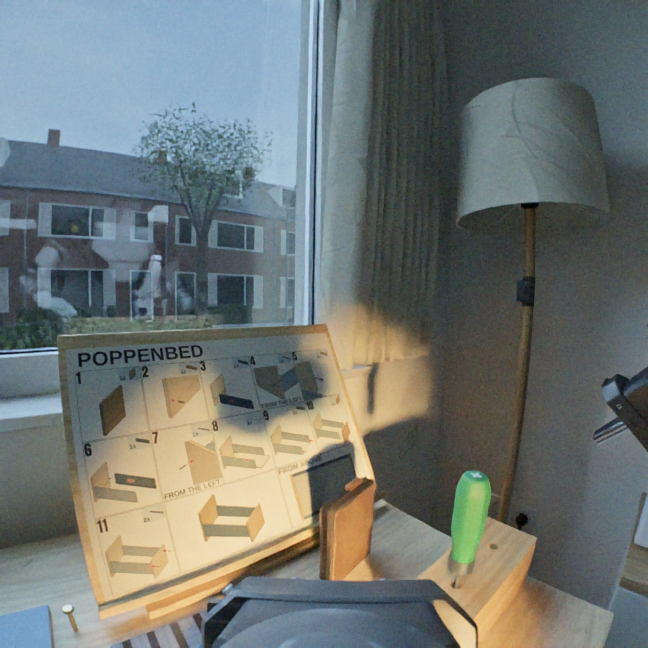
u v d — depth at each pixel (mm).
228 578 369
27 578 323
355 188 690
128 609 292
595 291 791
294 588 135
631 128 664
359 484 408
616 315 753
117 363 406
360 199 689
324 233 731
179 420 424
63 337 378
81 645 254
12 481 432
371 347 803
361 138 674
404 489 1092
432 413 1150
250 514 426
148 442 392
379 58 698
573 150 546
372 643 60
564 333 862
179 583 334
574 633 269
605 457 777
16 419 412
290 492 470
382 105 716
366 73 653
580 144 545
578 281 824
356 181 688
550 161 556
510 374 993
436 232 897
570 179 549
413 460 1106
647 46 577
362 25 648
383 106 733
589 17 669
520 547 340
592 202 553
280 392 529
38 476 458
